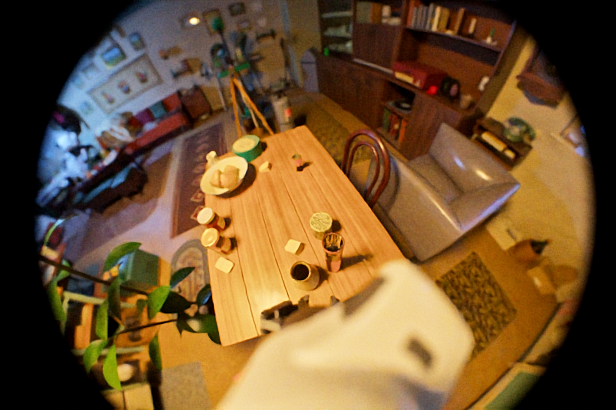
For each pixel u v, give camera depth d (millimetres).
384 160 676
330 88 2538
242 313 495
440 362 53
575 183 578
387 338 55
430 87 1105
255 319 482
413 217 842
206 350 993
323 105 2730
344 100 2340
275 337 80
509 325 811
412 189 772
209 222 612
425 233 789
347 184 735
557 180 696
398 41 1181
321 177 773
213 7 1823
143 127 2620
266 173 830
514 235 1061
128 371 611
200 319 610
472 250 1177
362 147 1982
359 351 52
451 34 770
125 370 616
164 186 2083
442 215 646
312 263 567
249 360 955
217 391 831
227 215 716
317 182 759
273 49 2848
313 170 803
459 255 1177
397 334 57
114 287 365
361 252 569
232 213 719
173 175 2190
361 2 1251
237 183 710
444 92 1070
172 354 965
